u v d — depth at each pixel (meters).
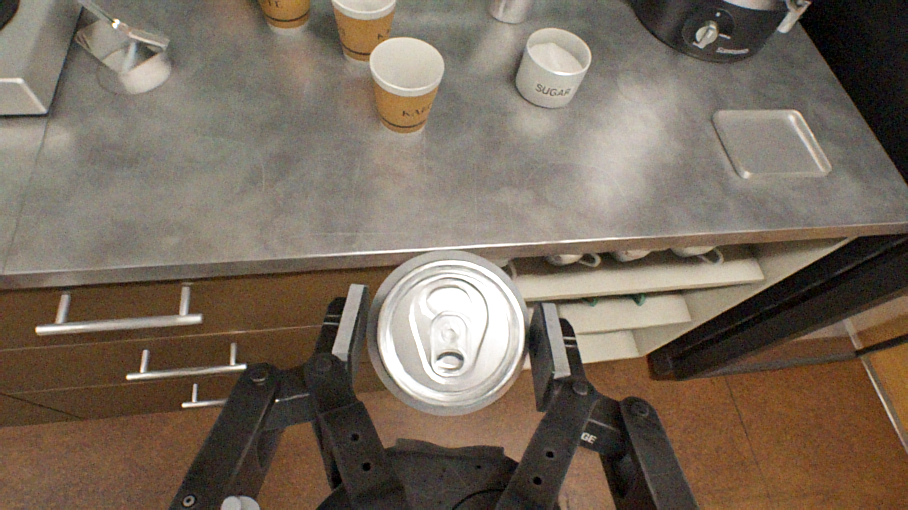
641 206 0.592
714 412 1.416
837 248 0.852
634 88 0.688
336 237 0.520
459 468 0.132
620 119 0.656
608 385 1.414
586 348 1.332
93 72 0.581
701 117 0.679
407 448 0.137
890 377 1.543
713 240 0.606
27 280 0.473
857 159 0.682
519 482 0.125
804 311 0.924
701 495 1.303
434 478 0.129
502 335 0.186
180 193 0.521
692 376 1.277
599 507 1.258
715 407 1.423
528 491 0.123
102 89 0.571
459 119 0.619
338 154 0.570
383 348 0.182
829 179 0.656
